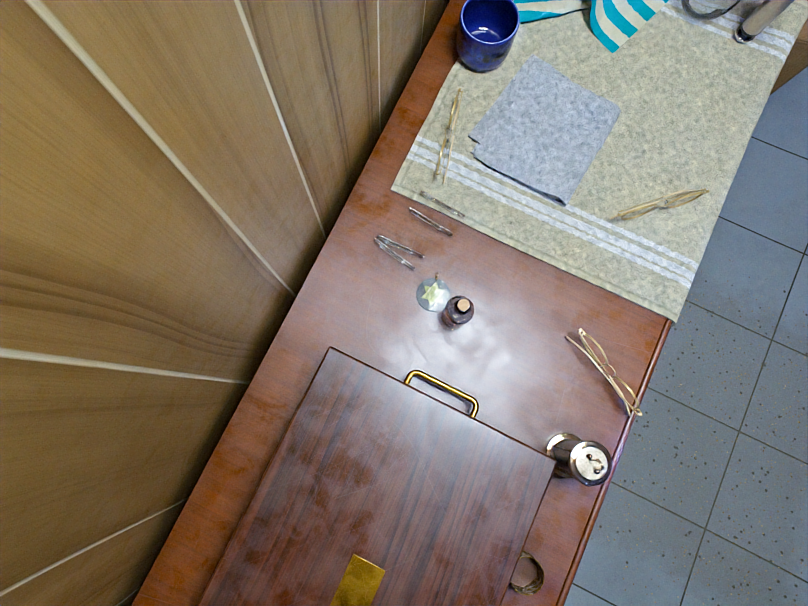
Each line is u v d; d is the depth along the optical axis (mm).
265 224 589
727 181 842
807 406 1687
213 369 646
